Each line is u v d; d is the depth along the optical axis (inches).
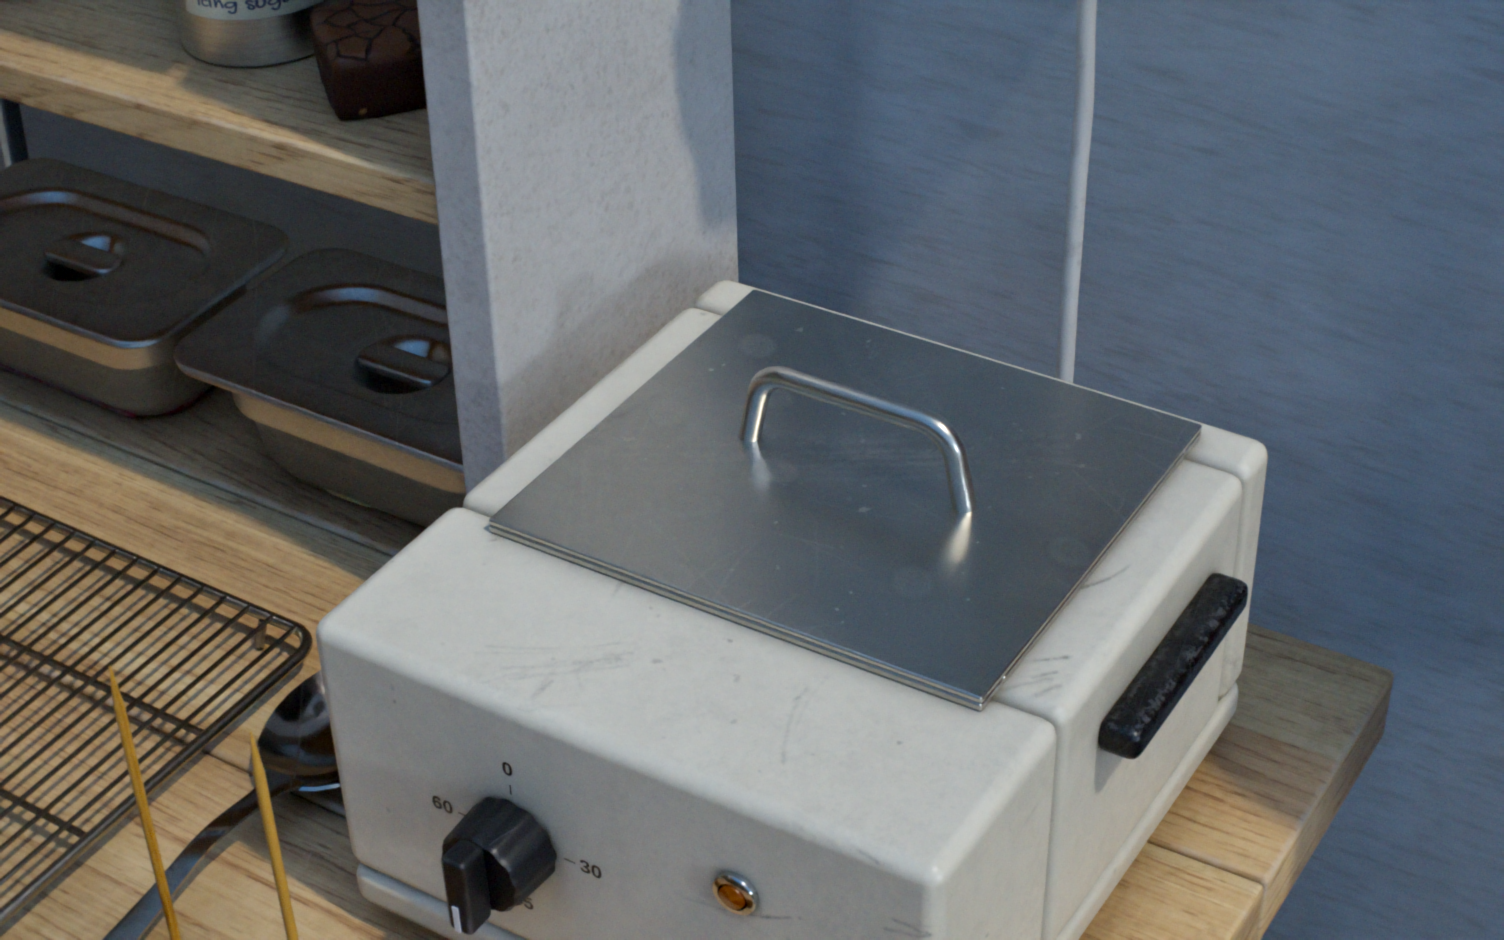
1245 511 32.78
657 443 32.75
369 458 39.24
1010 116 38.91
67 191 44.90
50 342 42.45
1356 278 36.99
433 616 30.27
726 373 34.06
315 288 41.68
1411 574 39.22
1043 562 30.48
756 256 43.28
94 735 35.51
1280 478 39.68
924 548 30.78
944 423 30.92
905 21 39.04
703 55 36.81
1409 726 40.80
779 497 31.72
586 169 34.98
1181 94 37.01
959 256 40.90
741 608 29.91
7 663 36.89
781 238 42.76
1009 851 28.20
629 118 35.56
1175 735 32.90
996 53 38.43
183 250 43.39
